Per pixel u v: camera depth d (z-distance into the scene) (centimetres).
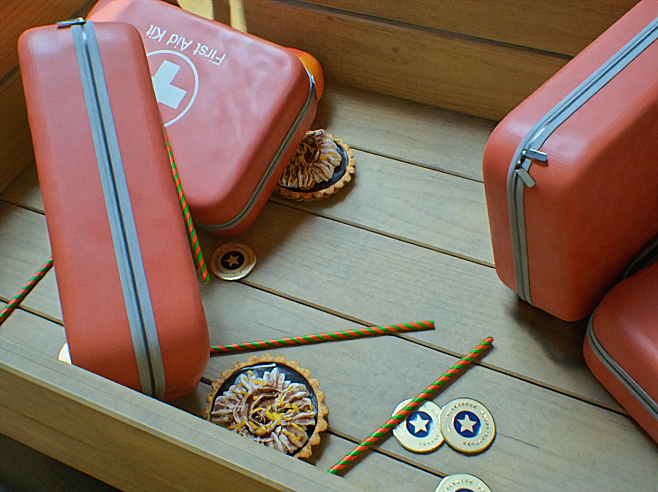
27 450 58.5
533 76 65.7
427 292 59.2
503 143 44.7
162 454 34.4
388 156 70.3
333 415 52.5
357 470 49.7
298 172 65.4
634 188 47.0
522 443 50.3
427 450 50.1
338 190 66.9
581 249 45.9
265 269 61.7
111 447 38.8
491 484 48.5
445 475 49.2
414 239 63.0
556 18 60.1
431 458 49.9
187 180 58.2
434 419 51.6
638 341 46.0
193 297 38.8
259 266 62.0
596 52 47.3
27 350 34.8
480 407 51.9
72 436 42.2
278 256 62.6
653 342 45.6
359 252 62.4
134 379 37.8
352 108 75.2
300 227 64.7
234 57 61.1
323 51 74.4
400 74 72.4
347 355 55.7
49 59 41.1
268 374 52.0
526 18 61.3
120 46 42.6
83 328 36.5
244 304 59.4
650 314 47.1
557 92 45.5
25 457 58.1
